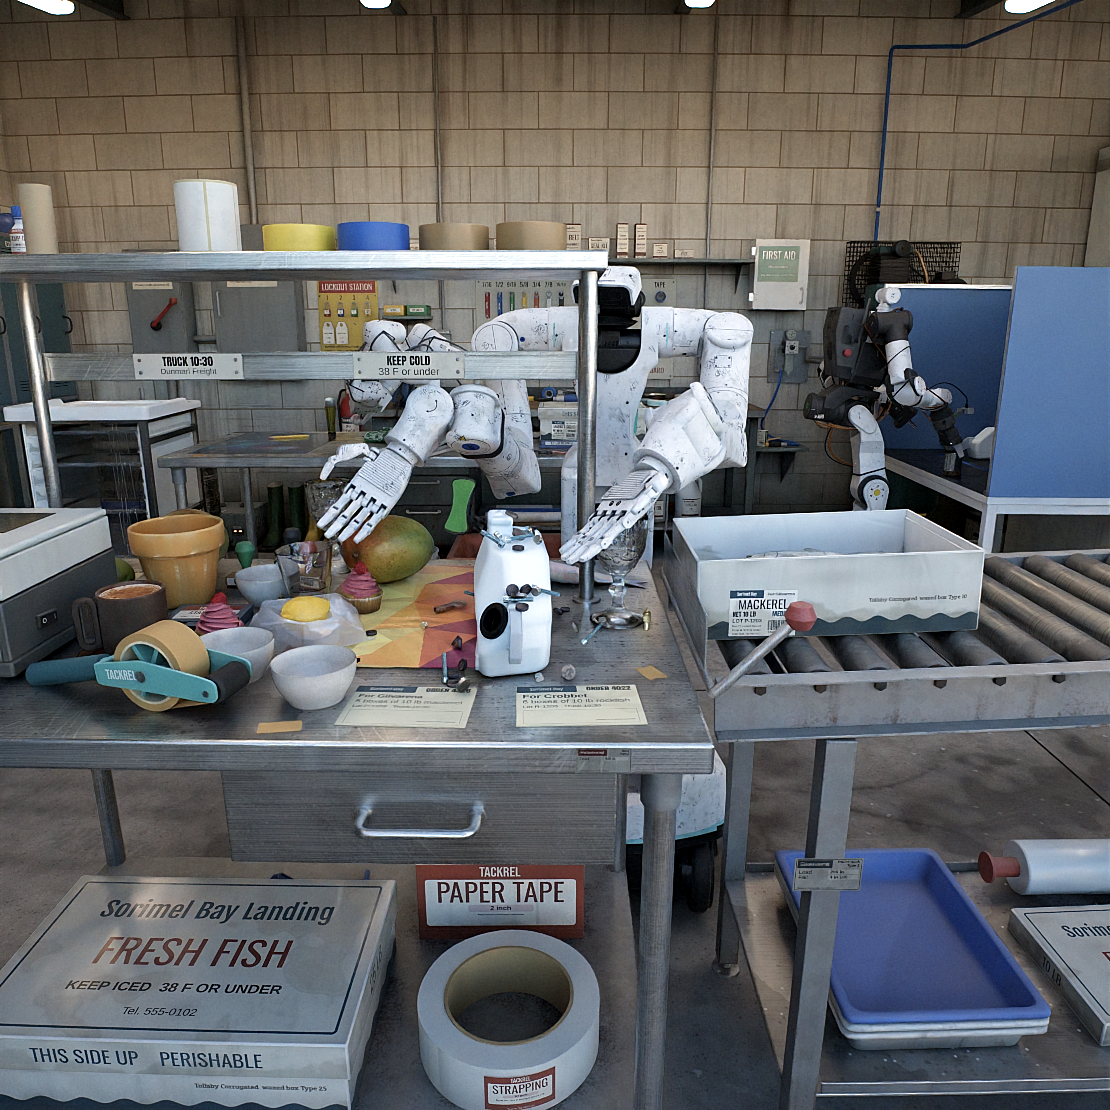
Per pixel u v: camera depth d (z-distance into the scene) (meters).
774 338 5.069
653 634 1.199
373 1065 1.235
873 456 3.609
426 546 1.417
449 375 1.479
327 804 0.935
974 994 1.317
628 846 1.793
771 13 4.617
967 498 3.242
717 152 4.809
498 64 4.695
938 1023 1.213
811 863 1.070
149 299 4.875
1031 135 4.769
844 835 1.059
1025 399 2.962
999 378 4.188
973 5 4.453
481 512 5.118
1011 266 4.960
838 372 3.489
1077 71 4.678
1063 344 2.910
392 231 1.262
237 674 0.944
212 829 2.216
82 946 1.272
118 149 4.819
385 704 0.972
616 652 1.133
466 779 0.926
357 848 0.950
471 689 1.013
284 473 5.316
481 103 4.749
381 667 1.079
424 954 1.461
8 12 4.628
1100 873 1.557
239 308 4.890
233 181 4.863
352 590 1.264
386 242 1.260
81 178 4.860
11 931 1.824
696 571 1.120
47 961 1.239
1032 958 1.435
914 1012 1.215
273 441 3.210
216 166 4.842
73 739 0.888
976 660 1.056
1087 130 4.759
